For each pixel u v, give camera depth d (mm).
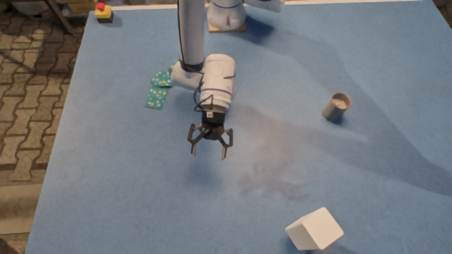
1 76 2023
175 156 959
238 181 918
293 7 1364
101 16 1249
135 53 1196
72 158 950
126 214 860
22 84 1990
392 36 1273
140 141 986
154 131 1007
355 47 1234
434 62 1197
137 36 1247
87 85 1106
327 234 615
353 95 1101
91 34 1250
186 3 705
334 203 887
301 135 1008
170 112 1048
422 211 879
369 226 854
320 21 1316
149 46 1218
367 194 903
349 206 883
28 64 2083
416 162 962
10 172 1666
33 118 1849
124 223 847
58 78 2017
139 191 896
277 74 1149
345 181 924
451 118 1055
